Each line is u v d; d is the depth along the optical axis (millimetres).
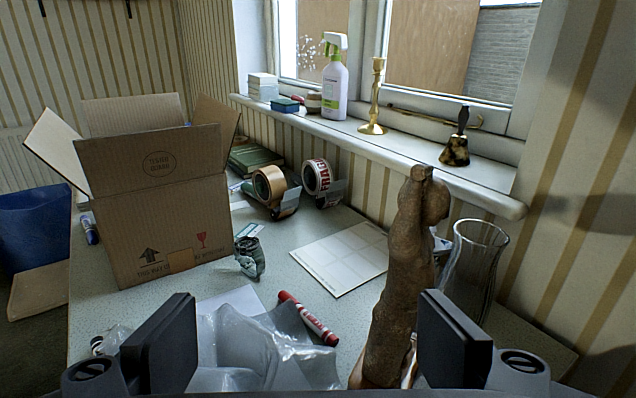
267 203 832
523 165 511
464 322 95
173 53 2014
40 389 1178
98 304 563
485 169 643
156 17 1893
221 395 59
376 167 804
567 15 419
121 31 1826
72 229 778
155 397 59
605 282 454
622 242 427
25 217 1559
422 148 759
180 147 529
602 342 474
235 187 998
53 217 1641
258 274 607
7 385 1185
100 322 528
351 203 929
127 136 474
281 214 800
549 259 512
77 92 1821
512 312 587
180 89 2118
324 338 490
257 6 1335
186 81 2119
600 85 408
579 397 74
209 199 615
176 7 1929
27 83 1688
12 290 1539
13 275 1666
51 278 1619
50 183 1881
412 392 60
